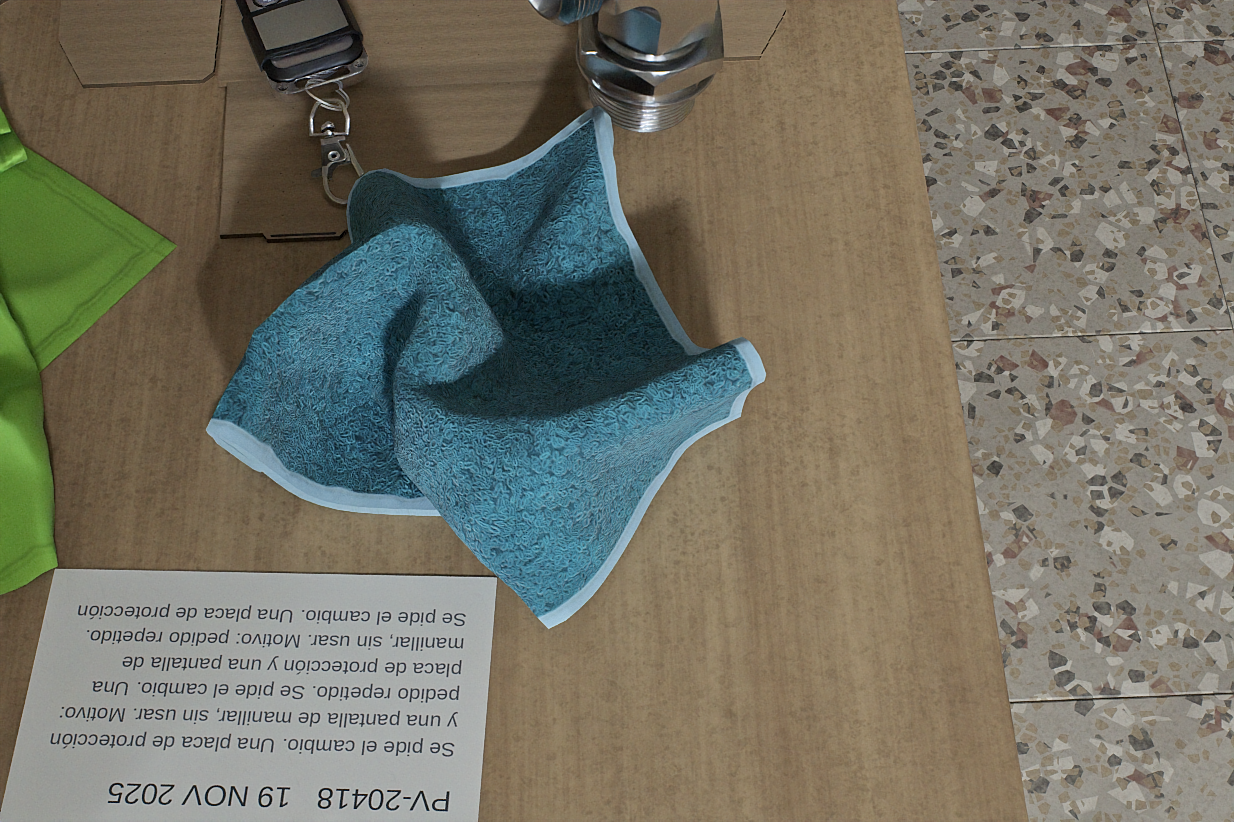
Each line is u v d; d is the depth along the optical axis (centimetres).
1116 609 146.7
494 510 60.6
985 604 62.3
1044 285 163.9
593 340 67.9
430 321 62.8
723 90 75.0
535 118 74.0
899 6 182.6
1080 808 138.0
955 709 60.3
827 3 77.5
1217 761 139.7
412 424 61.6
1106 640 145.3
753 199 71.9
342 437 65.7
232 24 77.2
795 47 76.2
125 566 63.9
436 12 77.3
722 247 70.7
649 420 60.8
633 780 59.2
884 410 66.5
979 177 170.7
